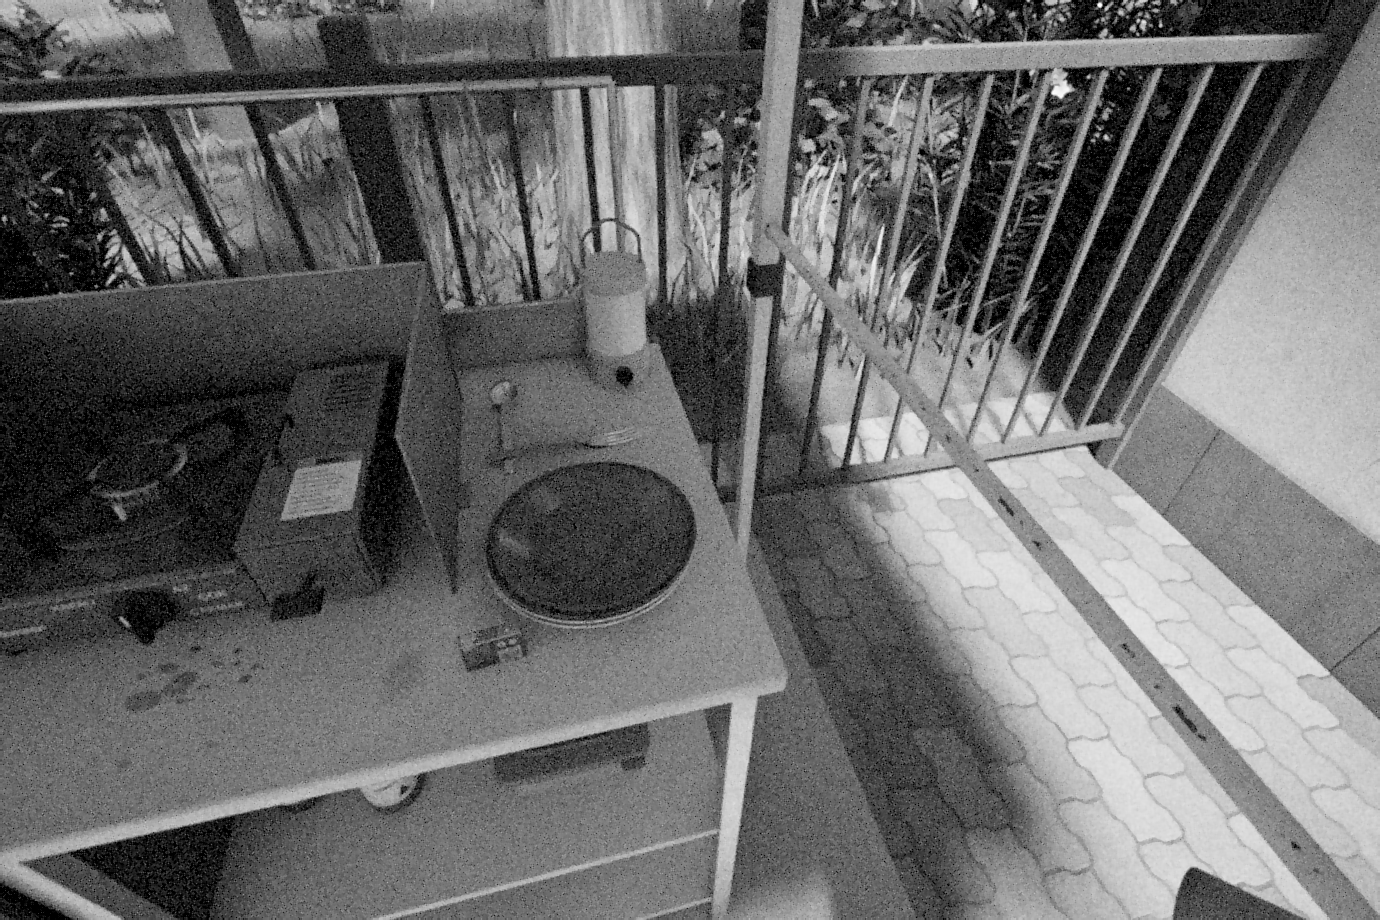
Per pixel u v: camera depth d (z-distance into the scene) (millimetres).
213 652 593
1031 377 1687
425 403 636
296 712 551
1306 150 1382
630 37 2253
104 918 605
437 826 853
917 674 1469
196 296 715
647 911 1021
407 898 791
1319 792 1280
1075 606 425
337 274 736
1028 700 1424
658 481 717
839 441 2088
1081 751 1340
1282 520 1531
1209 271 1594
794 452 2045
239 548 560
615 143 789
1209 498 1701
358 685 570
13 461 715
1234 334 1588
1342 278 1354
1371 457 1351
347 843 836
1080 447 2078
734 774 735
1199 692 1441
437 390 712
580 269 828
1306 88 1340
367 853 828
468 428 842
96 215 1850
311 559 586
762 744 1345
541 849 834
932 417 561
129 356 737
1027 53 1150
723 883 975
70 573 560
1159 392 1798
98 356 729
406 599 639
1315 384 1433
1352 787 1288
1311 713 1405
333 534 574
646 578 626
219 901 786
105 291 690
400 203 1048
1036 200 1996
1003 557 1730
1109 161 2084
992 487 496
